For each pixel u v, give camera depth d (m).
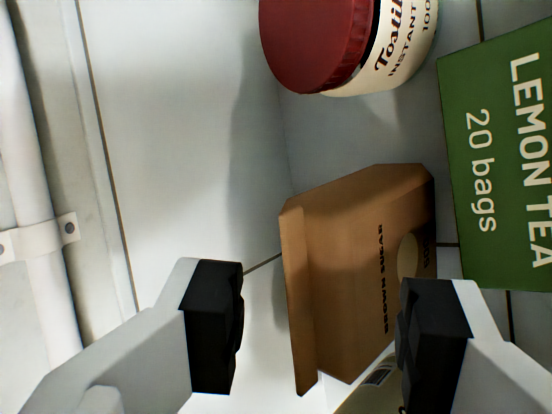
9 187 0.226
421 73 0.284
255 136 0.362
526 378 0.061
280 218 0.210
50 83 0.255
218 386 0.081
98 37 0.266
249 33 0.362
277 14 0.232
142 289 0.281
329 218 0.211
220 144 0.333
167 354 0.073
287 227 0.210
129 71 0.280
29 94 0.246
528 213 0.202
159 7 0.299
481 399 0.068
